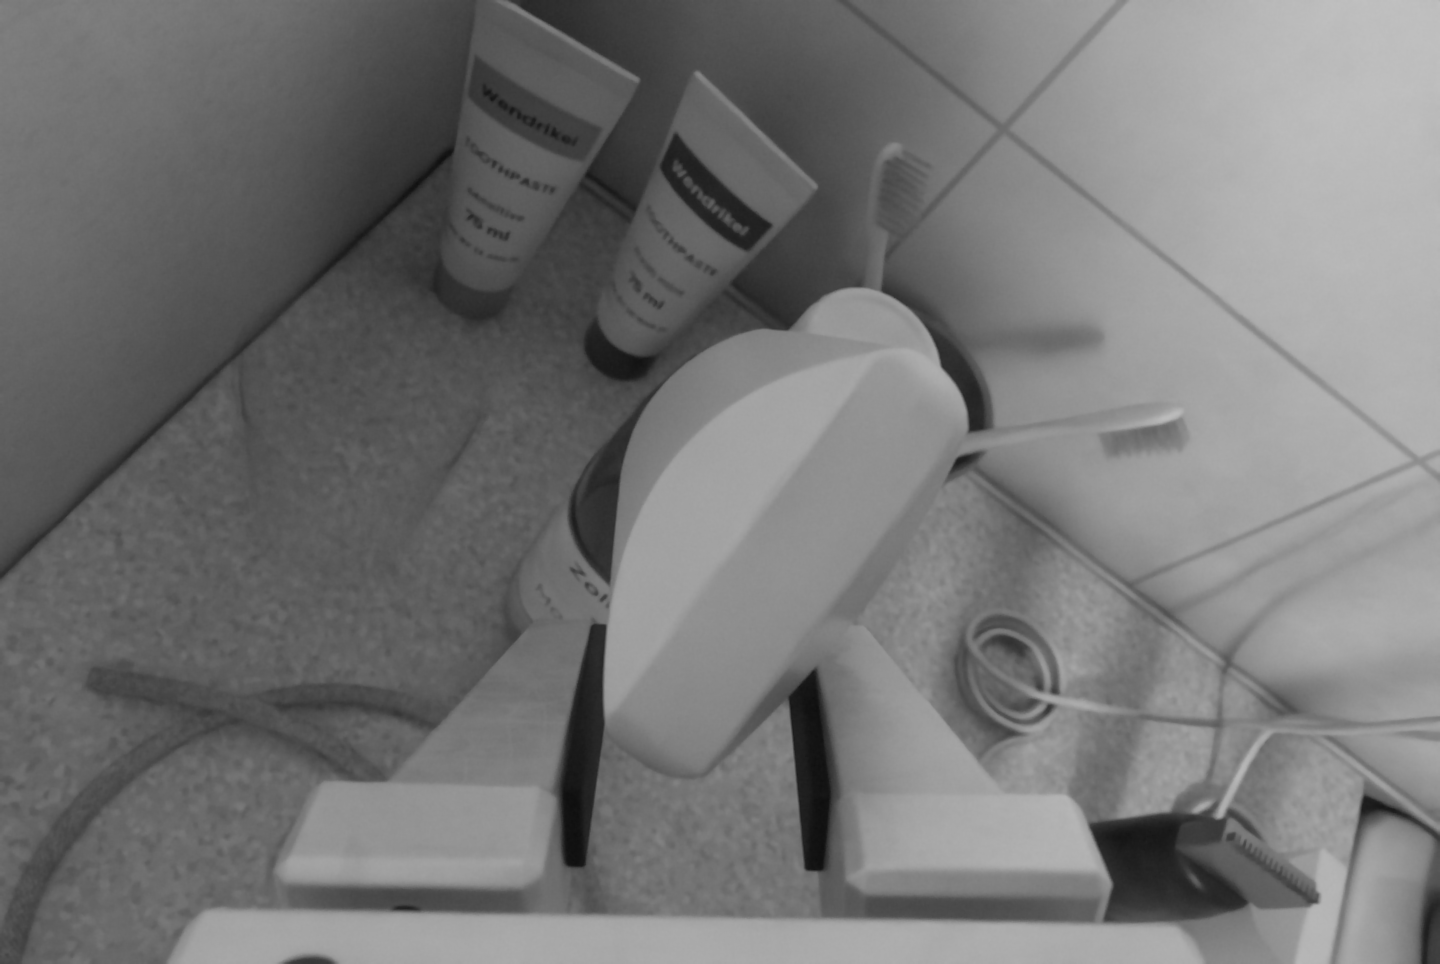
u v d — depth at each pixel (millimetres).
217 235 346
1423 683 497
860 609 119
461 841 92
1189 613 538
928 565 506
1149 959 80
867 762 109
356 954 78
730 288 516
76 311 300
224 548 389
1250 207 368
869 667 127
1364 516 442
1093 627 530
